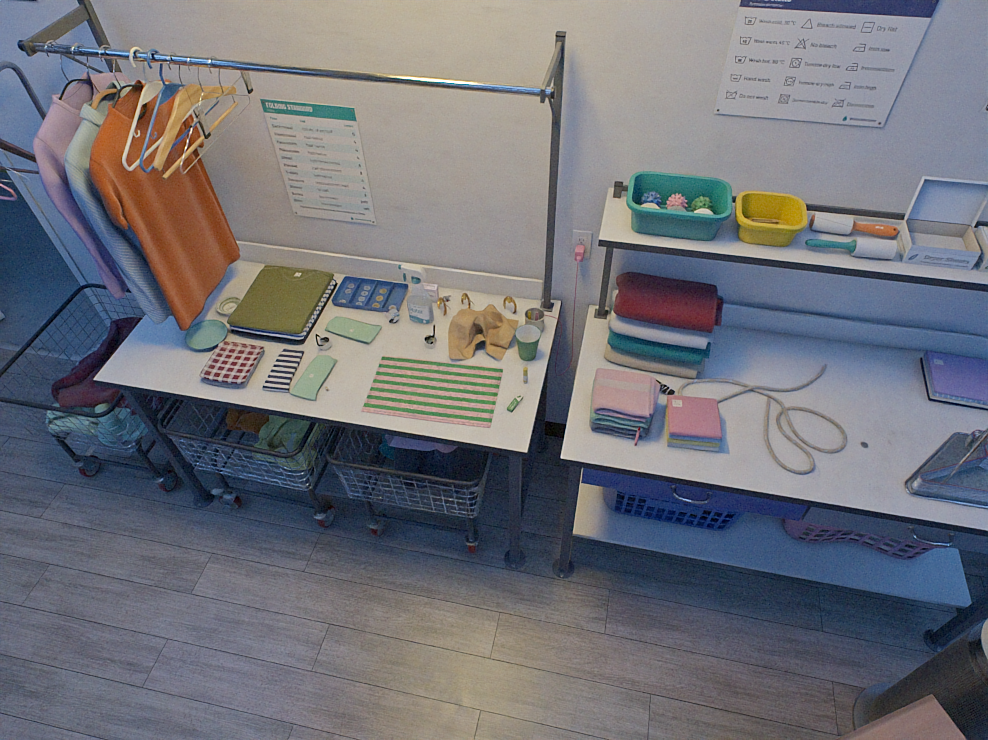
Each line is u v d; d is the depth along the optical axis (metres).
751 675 2.428
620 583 2.663
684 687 2.405
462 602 2.623
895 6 1.582
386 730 2.329
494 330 2.358
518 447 2.056
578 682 2.422
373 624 2.572
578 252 2.262
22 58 2.212
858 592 2.624
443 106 2.018
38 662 2.503
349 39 1.926
